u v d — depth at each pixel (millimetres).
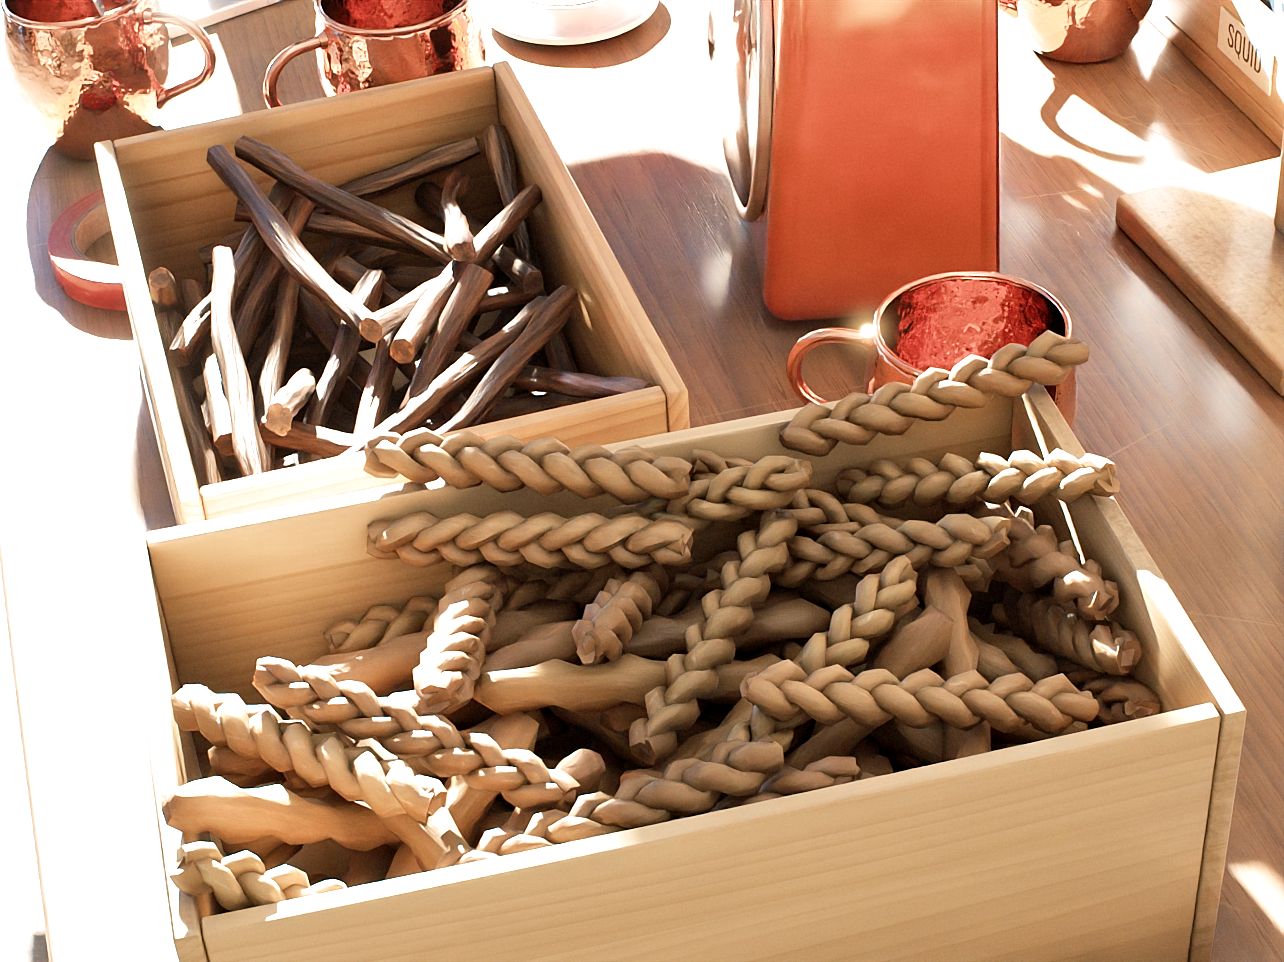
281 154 1199
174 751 846
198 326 1125
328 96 1366
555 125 1422
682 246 1315
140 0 1375
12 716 2103
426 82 1238
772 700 839
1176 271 1252
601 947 824
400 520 942
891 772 893
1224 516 1116
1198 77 1424
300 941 790
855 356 1229
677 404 1025
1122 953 892
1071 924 875
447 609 908
